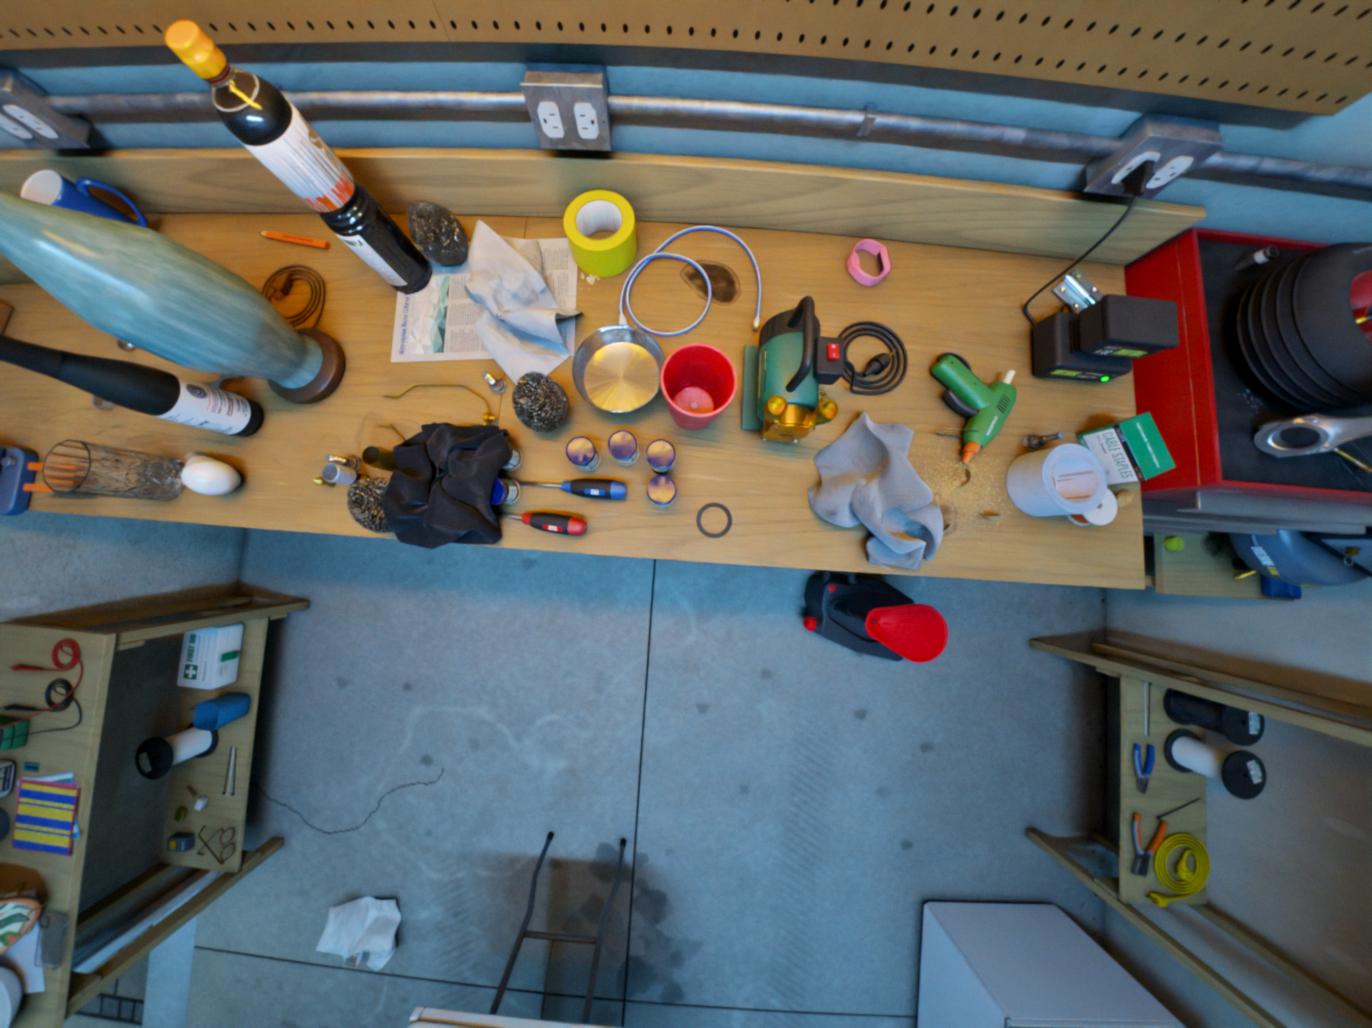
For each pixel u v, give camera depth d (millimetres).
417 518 454
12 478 473
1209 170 388
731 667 1345
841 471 476
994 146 393
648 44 317
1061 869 1273
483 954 1256
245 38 319
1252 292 422
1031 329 503
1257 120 338
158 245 306
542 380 429
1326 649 857
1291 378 400
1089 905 1261
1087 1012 929
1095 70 304
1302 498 460
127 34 315
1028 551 476
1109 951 1229
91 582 990
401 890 1276
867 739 1320
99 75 363
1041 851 1279
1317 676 867
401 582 1376
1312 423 390
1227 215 436
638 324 500
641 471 487
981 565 474
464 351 502
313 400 490
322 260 517
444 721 1331
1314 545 707
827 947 1255
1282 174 368
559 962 1253
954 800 1298
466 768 1316
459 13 301
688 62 344
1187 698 1001
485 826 1297
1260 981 900
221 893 1087
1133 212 431
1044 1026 899
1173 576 875
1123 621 1298
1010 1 270
